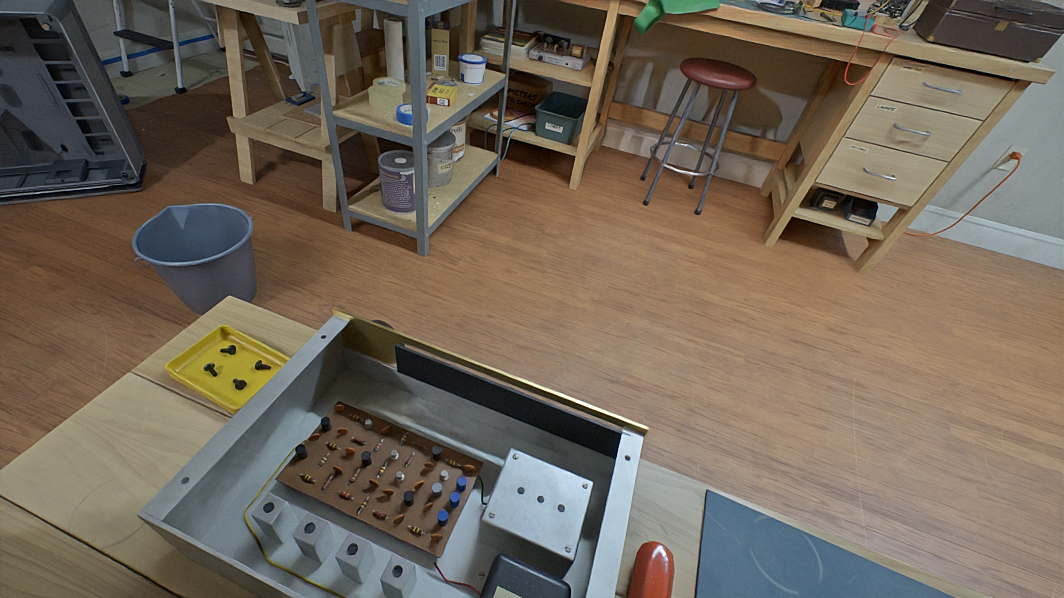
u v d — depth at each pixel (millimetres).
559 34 2500
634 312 1718
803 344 1698
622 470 348
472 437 440
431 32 2009
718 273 1960
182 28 2959
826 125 2002
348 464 396
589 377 1468
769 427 1407
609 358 1537
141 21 2728
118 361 1313
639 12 1777
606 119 2594
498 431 448
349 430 419
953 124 1640
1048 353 1825
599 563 299
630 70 2485
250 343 484
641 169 2604
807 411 1470
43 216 1728
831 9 1869
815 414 1465
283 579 338
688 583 371
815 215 2050
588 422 378
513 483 364
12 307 1407
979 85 1551
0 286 1461
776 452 1345
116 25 2618
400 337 416
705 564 379
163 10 2820
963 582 1135
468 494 389
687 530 402
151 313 1452
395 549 362
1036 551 1216
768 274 1998
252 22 1789
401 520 366
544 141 2288
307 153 1853
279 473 384
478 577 353
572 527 344
